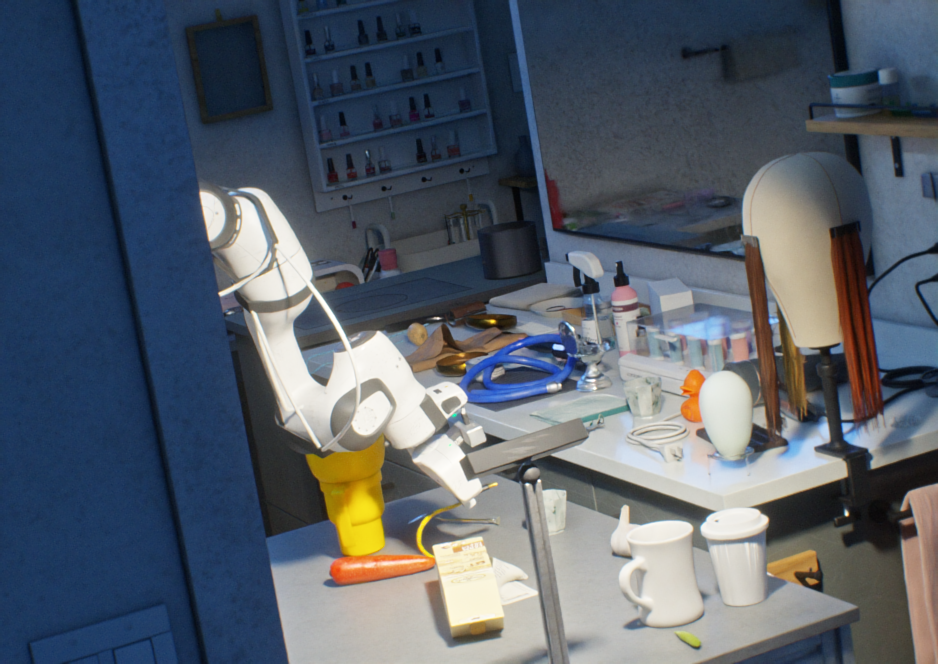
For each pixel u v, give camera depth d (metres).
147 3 1.773
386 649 3.078
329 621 3.238
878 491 3.494
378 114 6.499
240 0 6.335
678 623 2.971
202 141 6.335
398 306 5.255
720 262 4.429
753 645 2.870
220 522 1.851
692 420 3.727
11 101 1.750
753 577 2.999
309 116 6.378
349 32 6.475
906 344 3.898
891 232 3.888
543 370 4.297
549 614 2.767
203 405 1.833
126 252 1.791
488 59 6.688
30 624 1.806
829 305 3.314
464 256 6.386
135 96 1.778
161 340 1.811
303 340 5.091
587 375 4.070
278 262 3.152
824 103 3.761
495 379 4.274
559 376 4.126
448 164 6.659
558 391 4.099
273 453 5.438
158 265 1.802
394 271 5.980
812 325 3.328
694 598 2.982
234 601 1.865
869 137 3.880
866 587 3.505
